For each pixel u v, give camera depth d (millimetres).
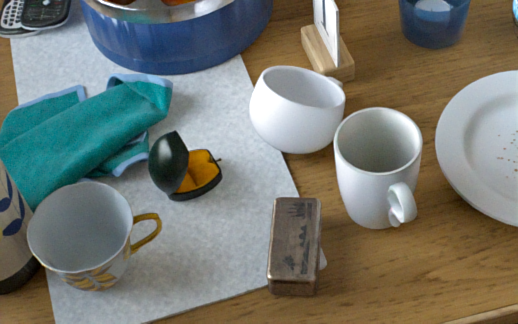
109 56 902
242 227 764
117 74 849
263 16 919
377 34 930
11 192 685
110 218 727
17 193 700
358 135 746
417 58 905
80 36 936
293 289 710
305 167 813
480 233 758
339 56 852
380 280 729
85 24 949
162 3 943
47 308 716
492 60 900
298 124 766
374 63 901
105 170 797
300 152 788
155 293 720
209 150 824
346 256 746
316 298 719
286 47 921
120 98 845
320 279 732
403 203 683
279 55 913
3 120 863
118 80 871
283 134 771
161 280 729
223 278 729
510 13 948
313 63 886
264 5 912
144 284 726
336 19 816
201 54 877
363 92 875
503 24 936
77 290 723
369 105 863
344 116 854
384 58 906
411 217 688
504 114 840
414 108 858
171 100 868
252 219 770
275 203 750
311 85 838
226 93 873
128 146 819
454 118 826
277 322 705
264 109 774
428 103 862
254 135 835
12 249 695
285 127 768
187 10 831
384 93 873
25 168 789
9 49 933
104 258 730
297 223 735
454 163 790
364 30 935
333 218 774
